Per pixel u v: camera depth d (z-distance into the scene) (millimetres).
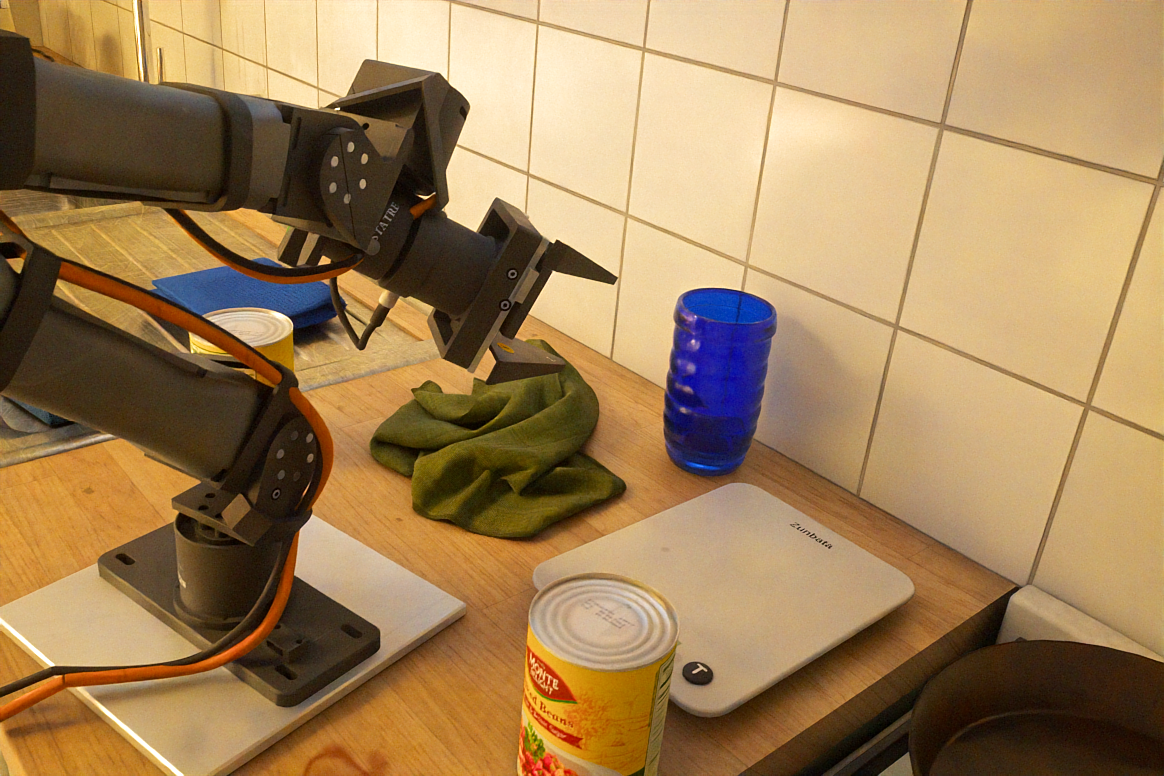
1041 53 664
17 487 767
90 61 2057
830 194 811
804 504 841
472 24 1103
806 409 877
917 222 759
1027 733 620
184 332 1038
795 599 698
